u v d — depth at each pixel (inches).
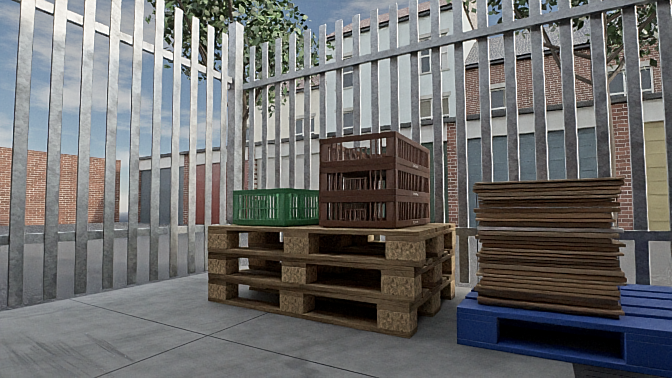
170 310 72.92
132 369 45.72
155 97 95.89
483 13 89.26
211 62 112.89
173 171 100.11
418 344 54.21
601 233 47.71
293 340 56.23
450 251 79.89
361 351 51.73
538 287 51.00
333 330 60.82
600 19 76.99
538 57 82.81
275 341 55.81
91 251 175.36
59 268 124.30
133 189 89.98
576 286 48.80
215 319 67.01
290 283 68.57
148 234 93.60
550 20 80.52
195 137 106.90
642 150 72.60
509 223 54.20
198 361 48.35
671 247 69.72
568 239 50.00
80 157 79.51
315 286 65.79
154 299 81.82
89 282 100.58
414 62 97.73
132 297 83.59
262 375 44.29
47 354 50.09
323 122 111.54
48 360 48.07
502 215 54.39
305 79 115.62
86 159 80.59
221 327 62.46
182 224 488.28
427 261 63.67
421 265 57.70
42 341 55.06
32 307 74.31
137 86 91.56
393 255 58.76
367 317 68.01
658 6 72.01
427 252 68.99
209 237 78.85
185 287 94.54
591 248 49.11
